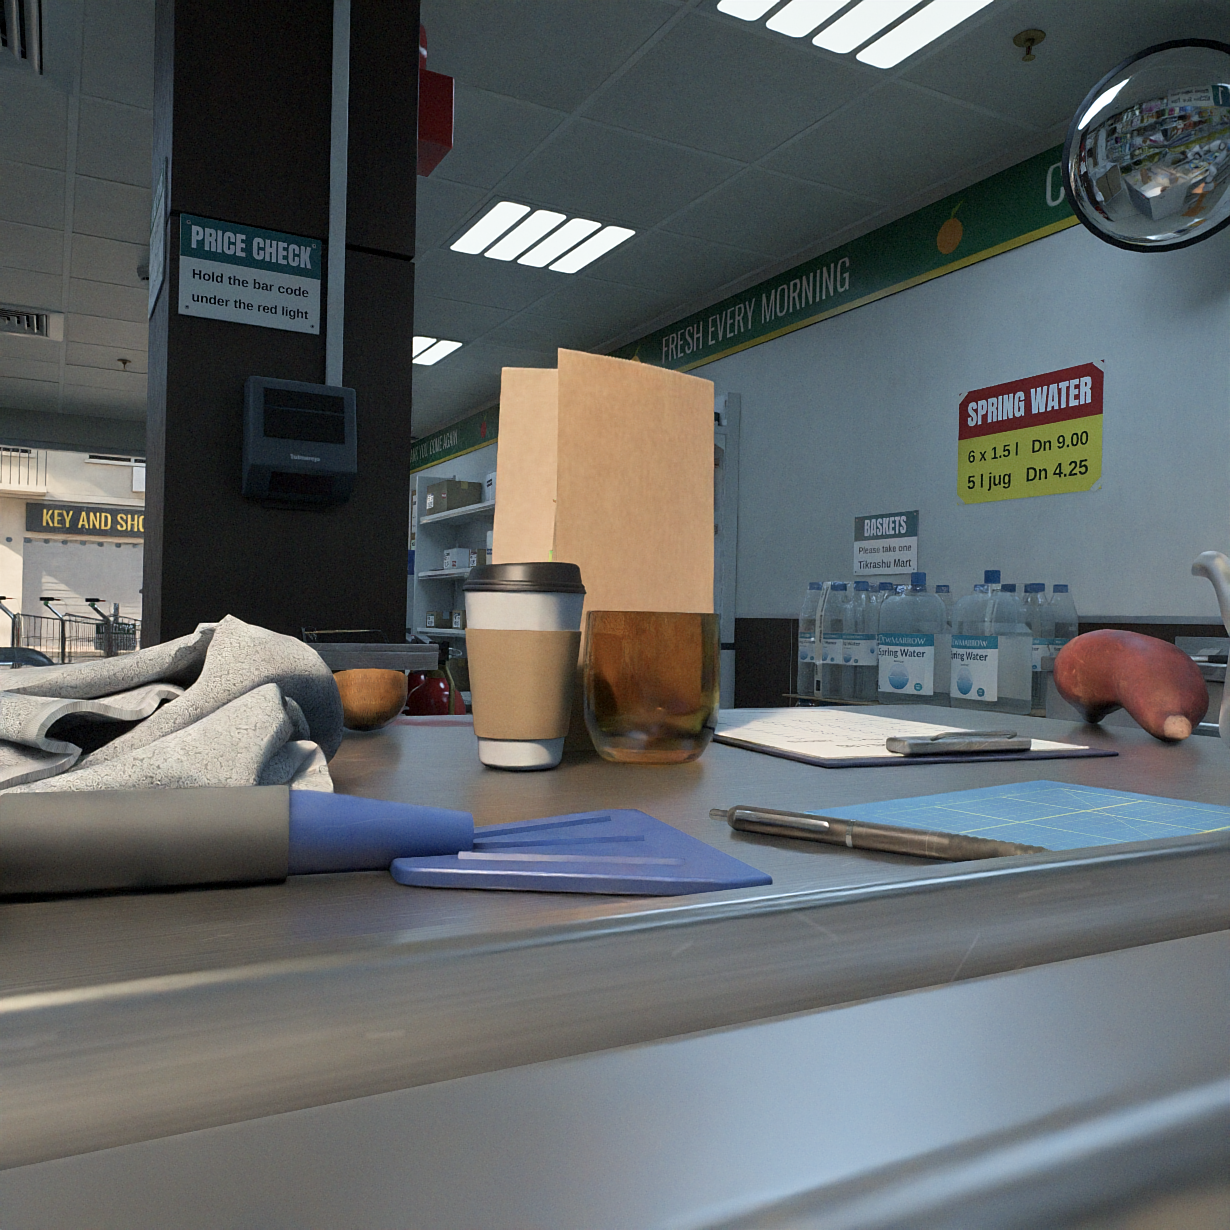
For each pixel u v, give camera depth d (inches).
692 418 27.66
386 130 73.03
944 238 128.69
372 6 72.54
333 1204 4.60
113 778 13.77
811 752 24.82
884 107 111.23
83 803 11.54
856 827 14.83
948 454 127.60
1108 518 108.10
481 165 127.65
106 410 291.06
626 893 12.08
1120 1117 5.70
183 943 10.03
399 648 63.95
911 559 132.35
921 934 8.24
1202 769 24.81
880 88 107.36
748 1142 5.23
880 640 105.33
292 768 16.18
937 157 122.69
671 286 171.57
